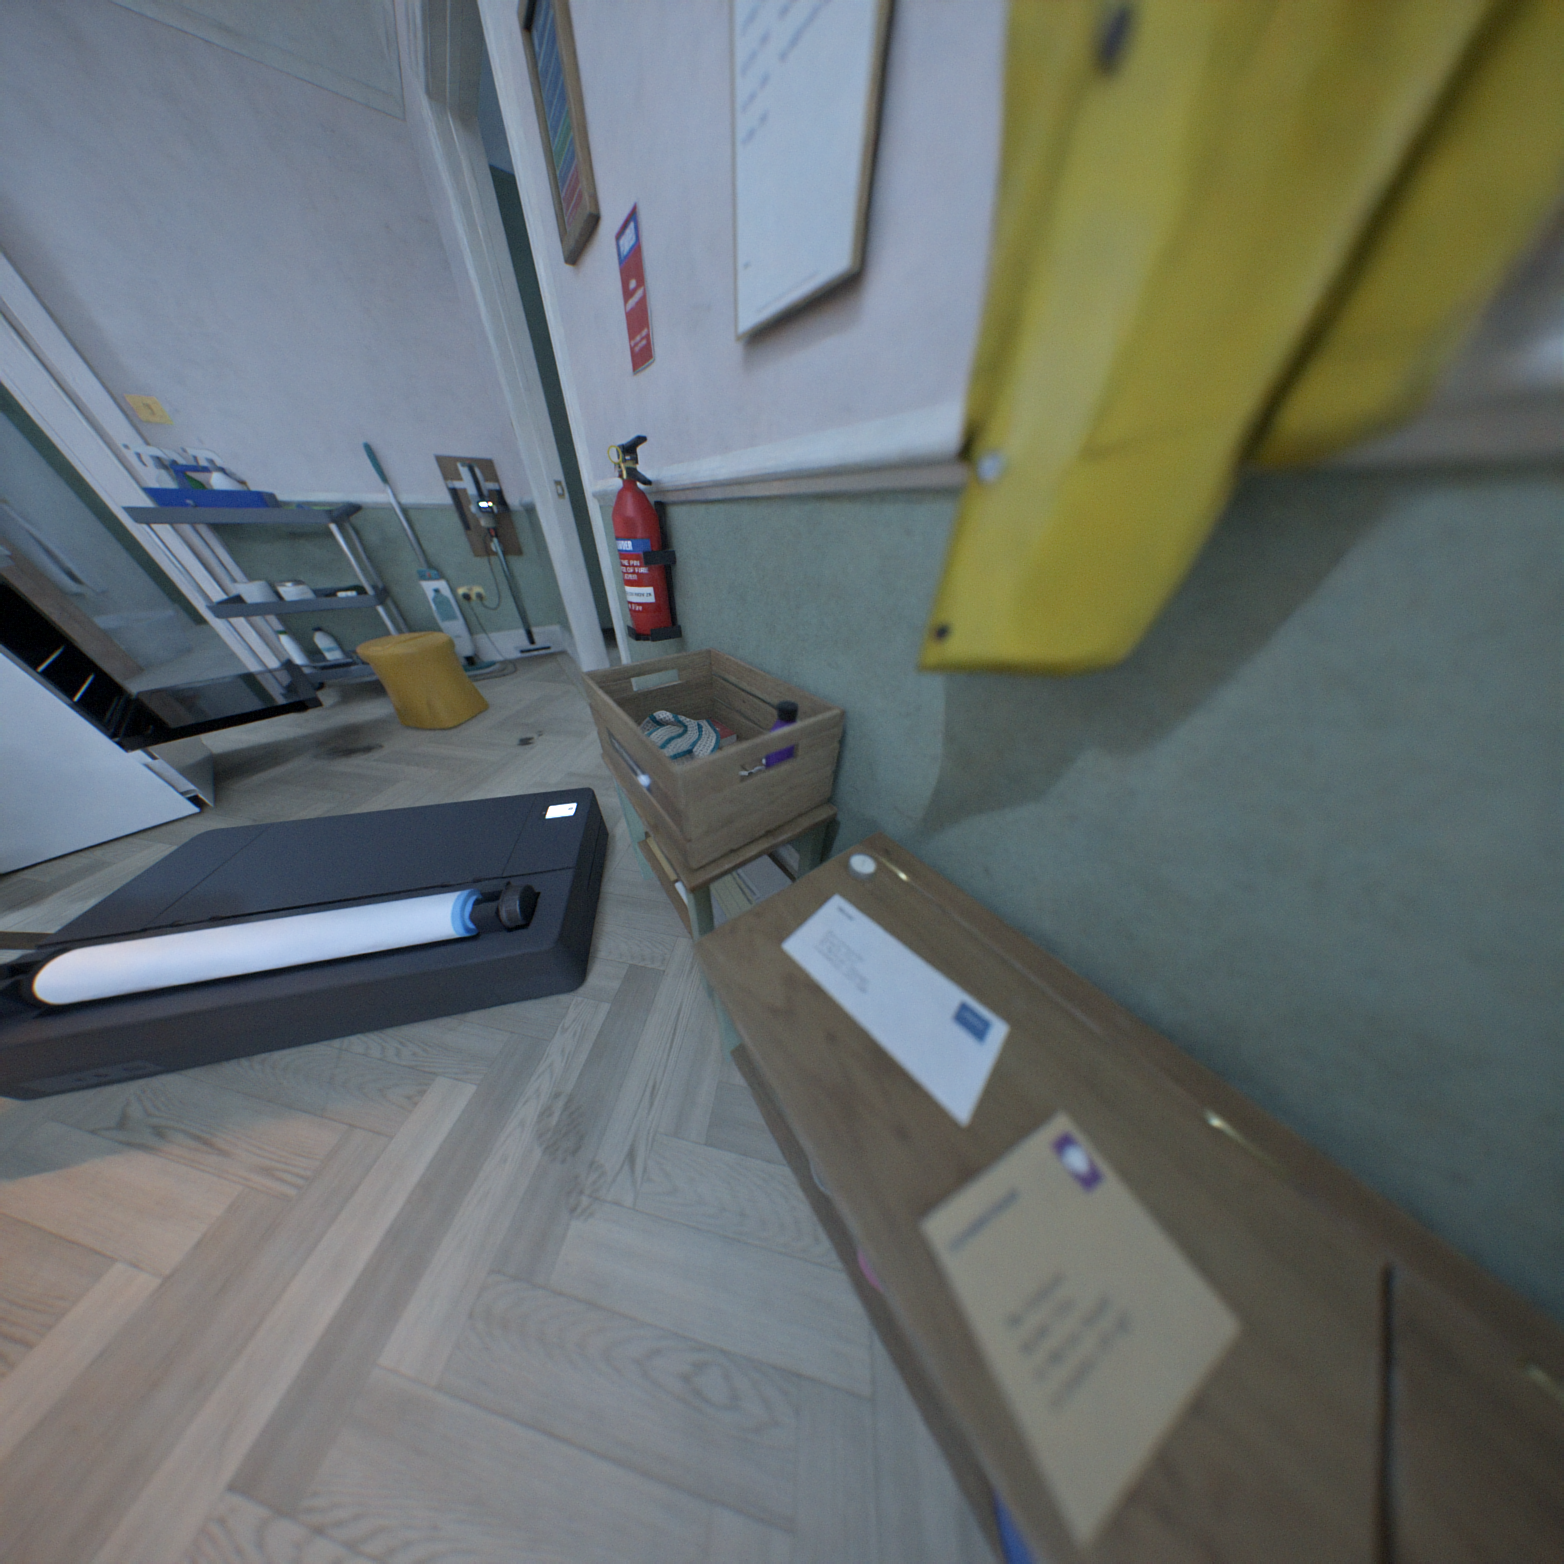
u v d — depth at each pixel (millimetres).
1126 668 315
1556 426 166
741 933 453
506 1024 767
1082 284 175
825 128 341
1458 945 233
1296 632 243
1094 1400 213
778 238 411
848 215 350
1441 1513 190
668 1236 542
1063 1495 192
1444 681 209
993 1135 306
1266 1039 323
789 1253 531
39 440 2679
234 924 734
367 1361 461
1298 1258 256
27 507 2481
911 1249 258
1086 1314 236
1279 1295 244
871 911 479
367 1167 598
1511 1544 185
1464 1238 271
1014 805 434
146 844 1174
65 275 1349
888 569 462
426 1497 397
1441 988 244
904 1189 281
